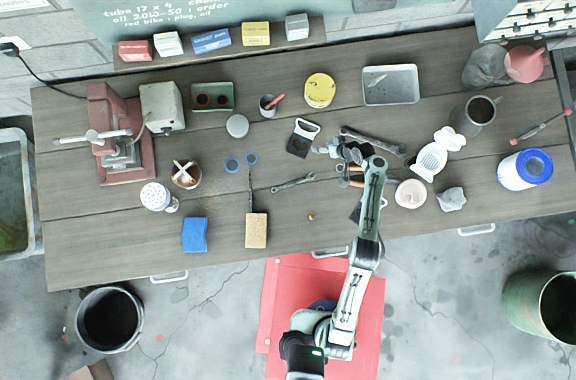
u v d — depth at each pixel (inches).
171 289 95.98
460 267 97.12
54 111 65.98
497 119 66.50
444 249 97.54
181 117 63.55
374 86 66.78
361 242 47.98
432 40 67.82
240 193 64.85
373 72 67.02
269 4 54.40
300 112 66.33
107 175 64.25
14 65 61.29
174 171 61.92
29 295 95.55
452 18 67.26
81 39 57.40
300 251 63.97
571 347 95.40
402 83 66.87
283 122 66.13
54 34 55.34
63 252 63.63
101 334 91.56
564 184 65.47
